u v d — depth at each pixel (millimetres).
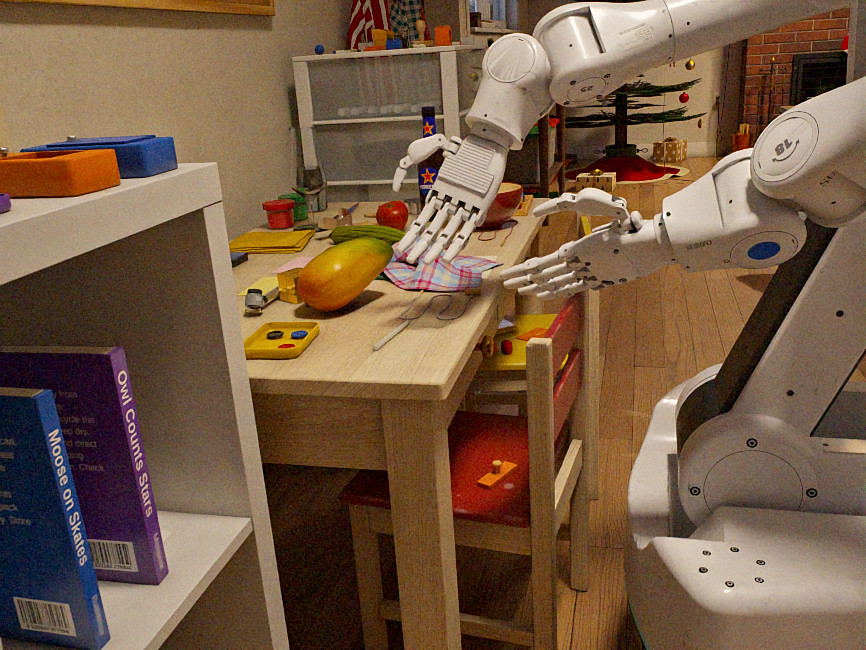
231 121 1699
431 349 947
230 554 845
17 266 544
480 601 1346
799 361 861
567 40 952
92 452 744
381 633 1196
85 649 701
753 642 753
